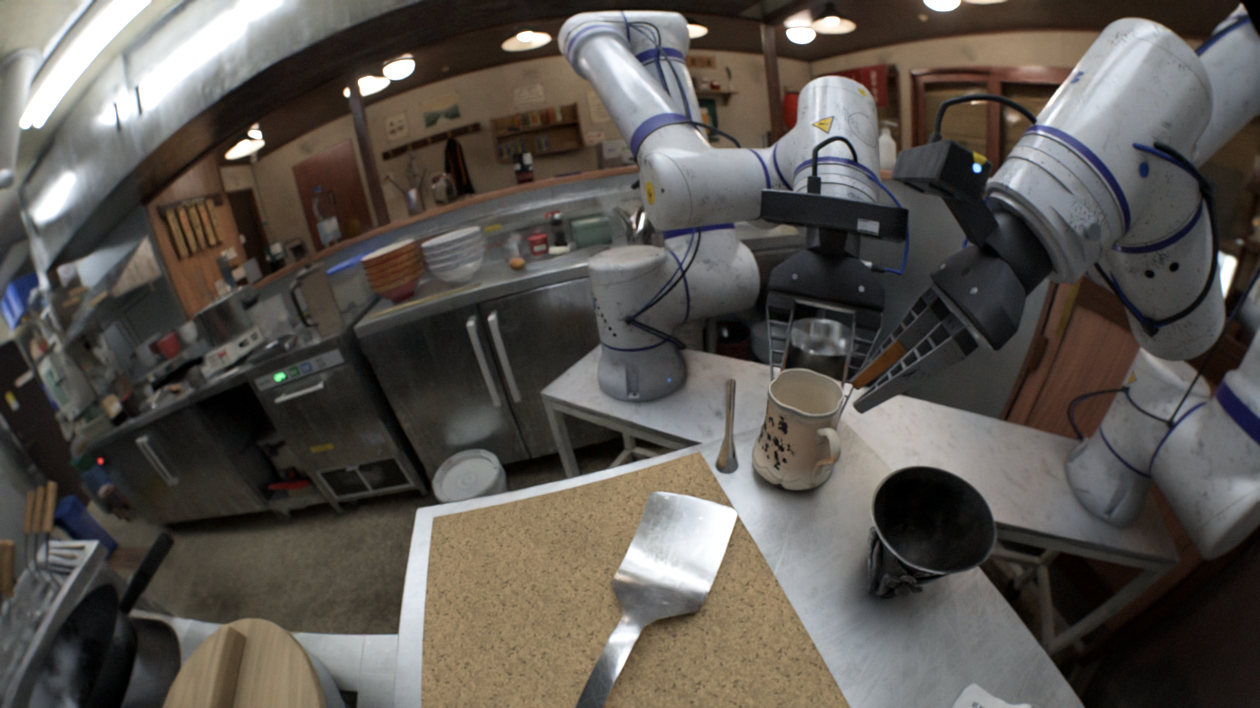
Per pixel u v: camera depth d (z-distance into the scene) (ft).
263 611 2.867
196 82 1.639
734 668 0.642
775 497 1.053
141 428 2.642
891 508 0.723
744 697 0.578
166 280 3.301
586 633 0.768
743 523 0.982
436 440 4.123
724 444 1.137
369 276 3.268
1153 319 0.293
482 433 4.219
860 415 2.100
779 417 0.962
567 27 1.828
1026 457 1.416
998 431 1.657
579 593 0.868
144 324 3.382
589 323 3.840
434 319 3.421
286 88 2.628
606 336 2.481
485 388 3.938
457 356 3.677
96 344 3.865
